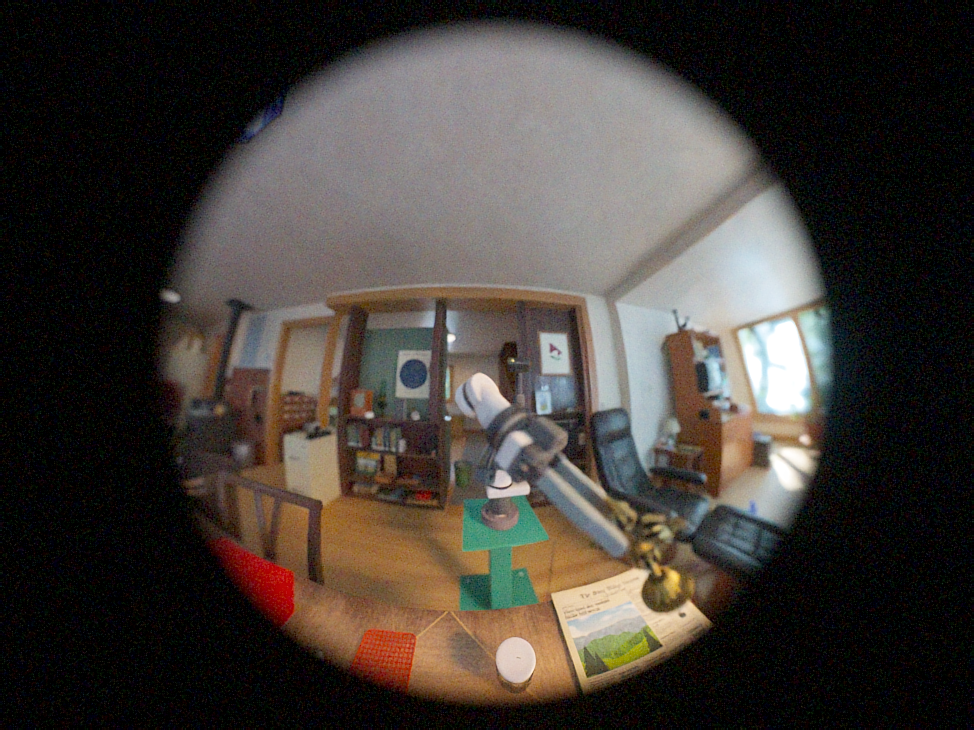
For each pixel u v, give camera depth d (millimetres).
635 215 815
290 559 433
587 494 142
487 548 441
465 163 631
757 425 1329
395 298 1663
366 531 913
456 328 3105
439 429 1527
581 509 110
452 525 1178
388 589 509
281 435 1514
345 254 1133
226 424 977
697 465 1072
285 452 975
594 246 1178
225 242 514
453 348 4492
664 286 1317
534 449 156
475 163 634
